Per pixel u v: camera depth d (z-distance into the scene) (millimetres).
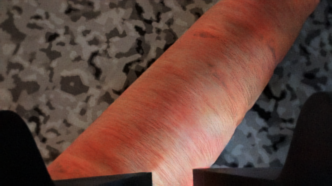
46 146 198
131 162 167
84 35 209
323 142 50
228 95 181
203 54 183
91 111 202
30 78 203
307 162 54
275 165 204
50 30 209
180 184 173
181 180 173
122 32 211
